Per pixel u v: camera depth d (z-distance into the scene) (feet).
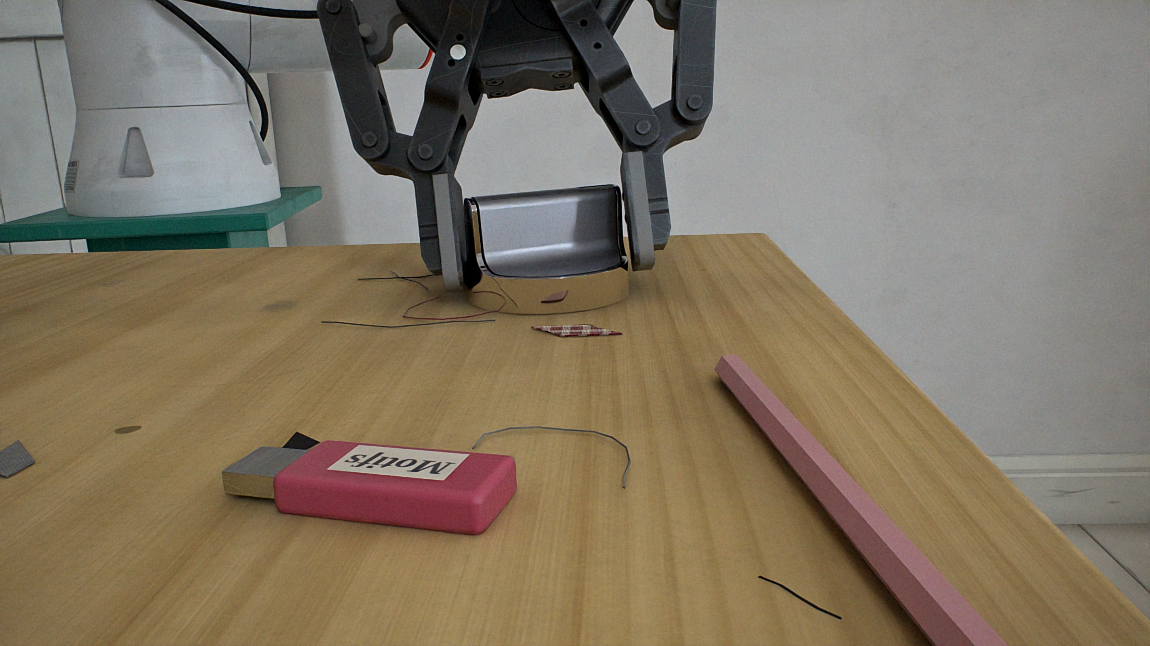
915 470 0.534
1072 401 5.233
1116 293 5.066
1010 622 0.383
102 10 1.938
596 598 0.413
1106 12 4.706
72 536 0.492
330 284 1.128
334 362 0.796
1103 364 5.170
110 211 1.995
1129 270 5.031
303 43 2.161
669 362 0.759
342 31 0.980
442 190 0.967
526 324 0.899
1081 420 5.259
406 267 1.219
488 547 0.463
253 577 0.442
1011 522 0.468
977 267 5.067
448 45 0.960
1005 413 5.270
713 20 0.976
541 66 0.981
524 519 0.491
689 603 0.406
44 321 0.990
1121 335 5.124
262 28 2.089
